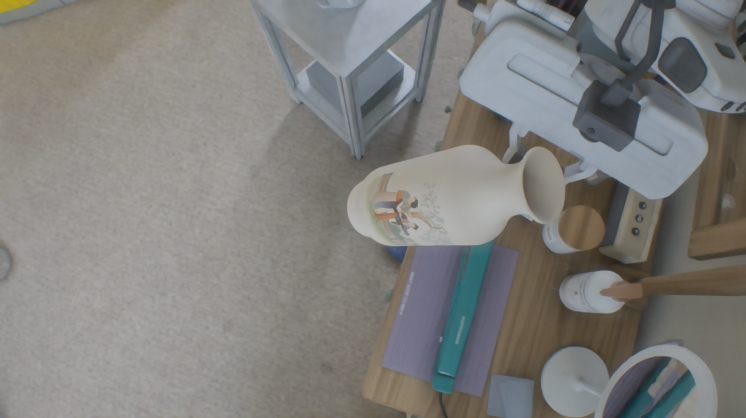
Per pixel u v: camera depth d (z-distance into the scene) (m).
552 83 0.321
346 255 1.617
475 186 0.373
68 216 1.646
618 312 0.777
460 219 0.380
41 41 1.815
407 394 0.749
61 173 1.683
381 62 1.505
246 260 1.613
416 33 1.809
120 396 1.507
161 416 1.494
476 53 0.330
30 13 1.825
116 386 1.514
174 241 1.627
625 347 0.764
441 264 0.791
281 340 1.554
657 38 0.212
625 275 0.771
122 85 1.763
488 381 0.753
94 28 1.824
